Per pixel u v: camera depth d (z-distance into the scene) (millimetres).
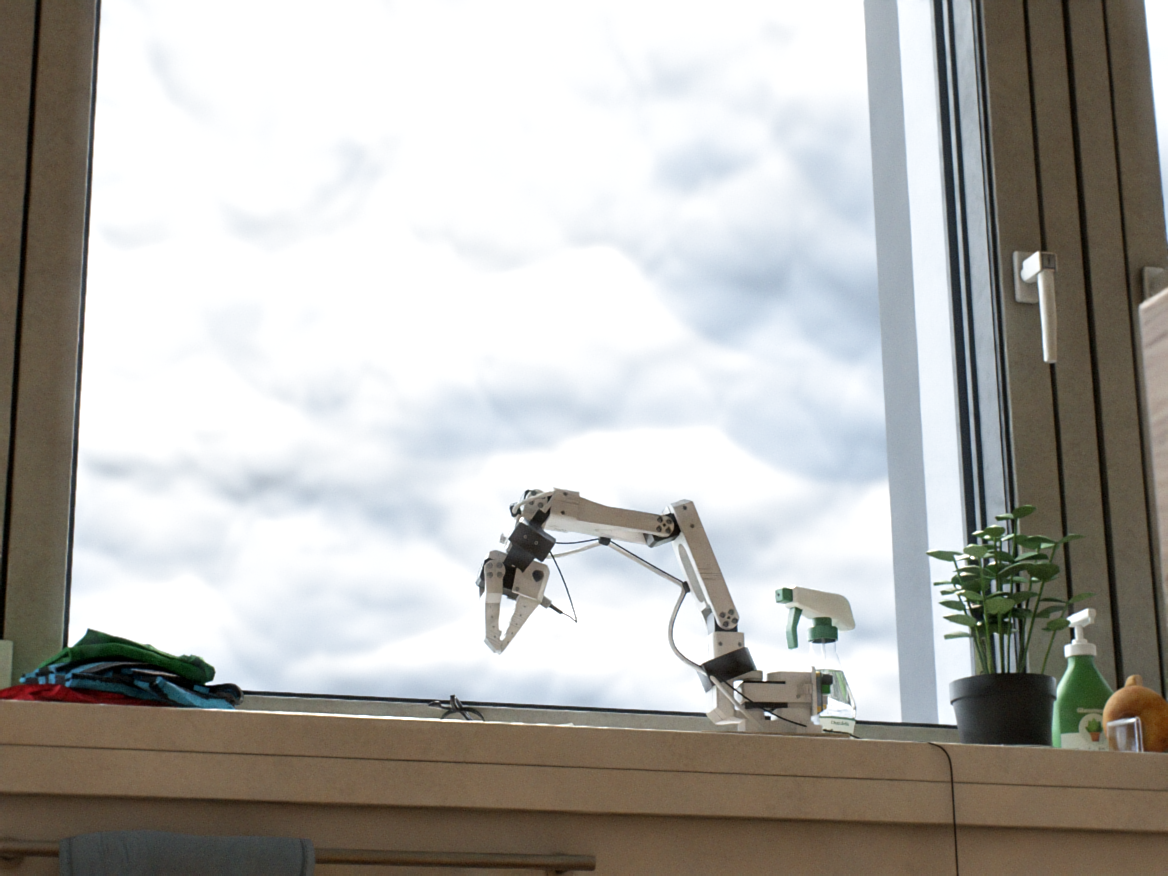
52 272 2507
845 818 2256
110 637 2182
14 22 2572
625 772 2196
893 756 2291
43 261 2507
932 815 2286
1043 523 2822
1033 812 2323
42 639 2394
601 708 2580
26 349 2474
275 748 2094
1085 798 2347
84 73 2583
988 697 2494
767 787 2238
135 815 2057
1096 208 2979
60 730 2037
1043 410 2868
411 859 2079
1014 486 2829
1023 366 2876
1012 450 2841
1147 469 2894
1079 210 2984
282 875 2027
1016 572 2577
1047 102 3001
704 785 2218
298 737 2104
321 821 2109
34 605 2401
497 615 2365
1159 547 2867
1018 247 2924
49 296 2499
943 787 2299
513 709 2538
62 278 2509
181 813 2071
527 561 2366
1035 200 2952
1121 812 2356
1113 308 2943
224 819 2082
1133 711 2550
